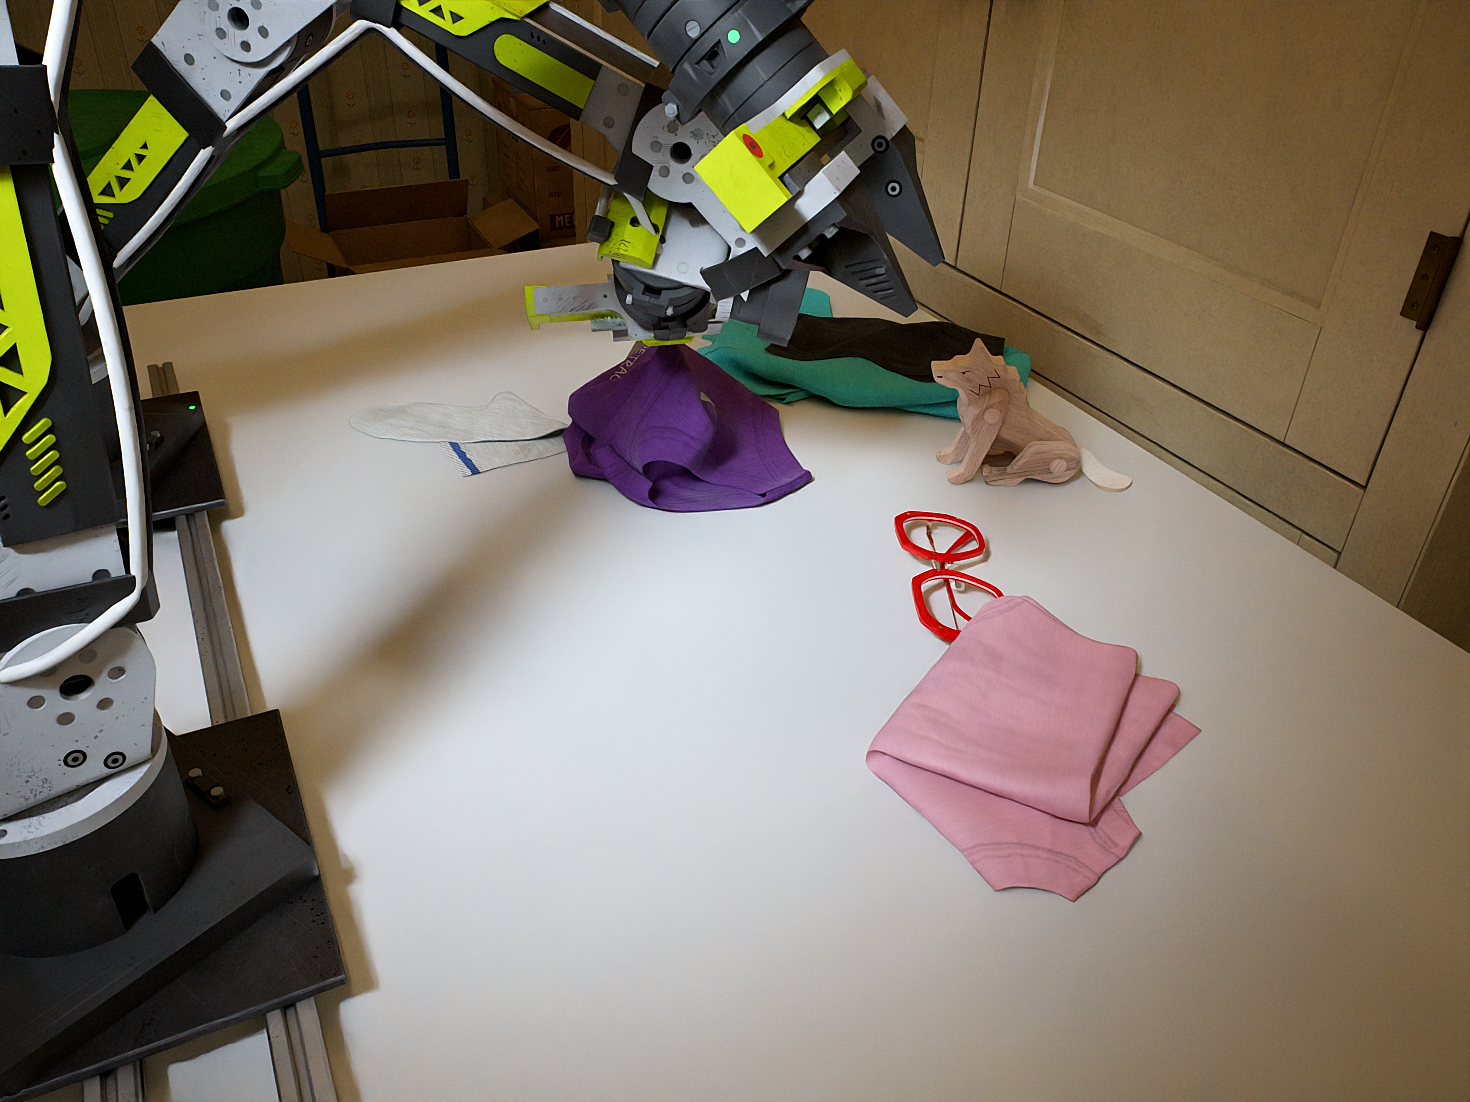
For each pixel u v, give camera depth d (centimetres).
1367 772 64.5
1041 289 112.7
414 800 61.0
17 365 37.8
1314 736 66.8
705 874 57.4
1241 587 79.1
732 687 69.2
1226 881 57.8
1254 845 59.8
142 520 41.9
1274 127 87.2
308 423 95.5
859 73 49.9
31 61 36.3
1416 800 62.7
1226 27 88.8
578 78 61.5
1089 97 102.6
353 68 254.6
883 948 54.0
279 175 153.0
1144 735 64.4
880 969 53.0
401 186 242.6
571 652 71.6
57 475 40.0
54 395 38.8
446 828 59.5
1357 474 87.0
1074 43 102.7
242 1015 47.5
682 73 48.3
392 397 99.8
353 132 261.3
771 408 96.4
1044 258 111.3
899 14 123.3
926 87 122.2
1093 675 68.4
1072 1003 51.8
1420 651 73.7
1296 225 87.5
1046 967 53.3
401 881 56.6
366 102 259.4
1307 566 81.4
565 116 239.5
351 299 117.9
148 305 115.3
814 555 81.1
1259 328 91.6
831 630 74.0
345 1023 50.1
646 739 65.3
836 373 99.4
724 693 68.7
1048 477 89.0
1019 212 112.9
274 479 87.9
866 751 64.9
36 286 37.0
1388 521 85.5
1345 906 56.7
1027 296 114.8
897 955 53.7
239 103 64.9
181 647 71.1
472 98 61.7
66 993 46.4
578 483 88.5
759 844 59.1
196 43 63.4
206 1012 47.5
